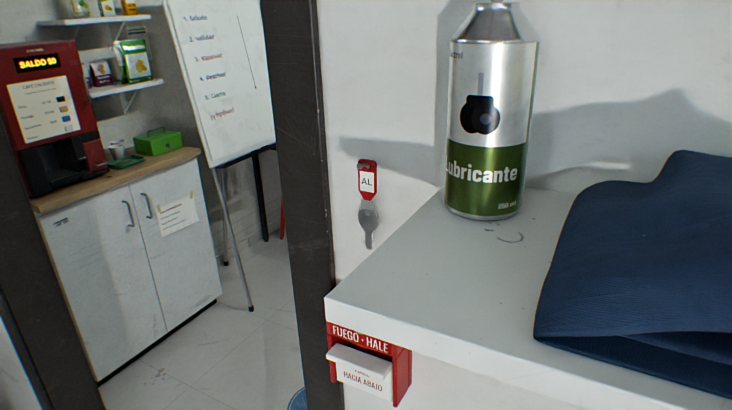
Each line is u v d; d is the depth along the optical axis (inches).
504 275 10.99
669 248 8.75
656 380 7.84
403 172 18.30
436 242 12.58
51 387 53.37
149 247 81.28
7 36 67.80
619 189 12.50
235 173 115.06
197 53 83.25
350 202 20.18
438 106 16.55
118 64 78.72
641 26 12.72
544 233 12.84
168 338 90.91
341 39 17.44
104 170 72.92
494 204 13.27
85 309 72.69
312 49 17.60
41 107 63.18
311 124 18.94
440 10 15.25
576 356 8.45
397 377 20.43
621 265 8.65
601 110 14.02
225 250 113.44
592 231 10.24
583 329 8.28
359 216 19.34
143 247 80.20
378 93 17.53
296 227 21.61
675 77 12.77
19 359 52.13
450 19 15.21
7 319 48.73
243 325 94.00
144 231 79.81
